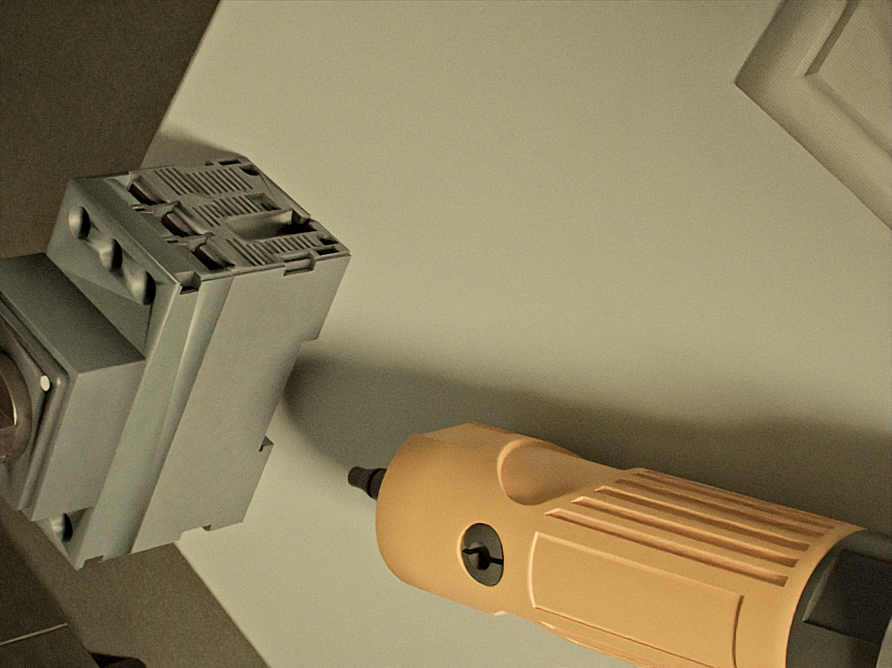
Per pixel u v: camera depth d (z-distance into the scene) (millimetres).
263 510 545
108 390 473
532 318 473
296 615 543
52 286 487
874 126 404
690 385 446
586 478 431
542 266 468
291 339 513
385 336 505
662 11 435
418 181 490
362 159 501
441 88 480
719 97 429
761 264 429
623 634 412
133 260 475
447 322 491
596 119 452
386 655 522
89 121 1936
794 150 419
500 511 433
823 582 380
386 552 458
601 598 413
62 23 1943
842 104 408
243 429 523
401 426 506
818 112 412
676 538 403
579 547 417
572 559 418
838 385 420
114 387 474
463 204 481
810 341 423
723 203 433
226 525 547
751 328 433
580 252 460
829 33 408
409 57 486
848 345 417
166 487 515
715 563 396
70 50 1941
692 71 433
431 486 447
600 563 413
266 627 552
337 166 507
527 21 460
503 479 439
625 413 459
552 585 422
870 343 414
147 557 1978
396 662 520
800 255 422
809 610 379
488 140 473
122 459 494
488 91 471
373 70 494
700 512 406
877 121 403
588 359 464
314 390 525
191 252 488
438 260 489
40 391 467
